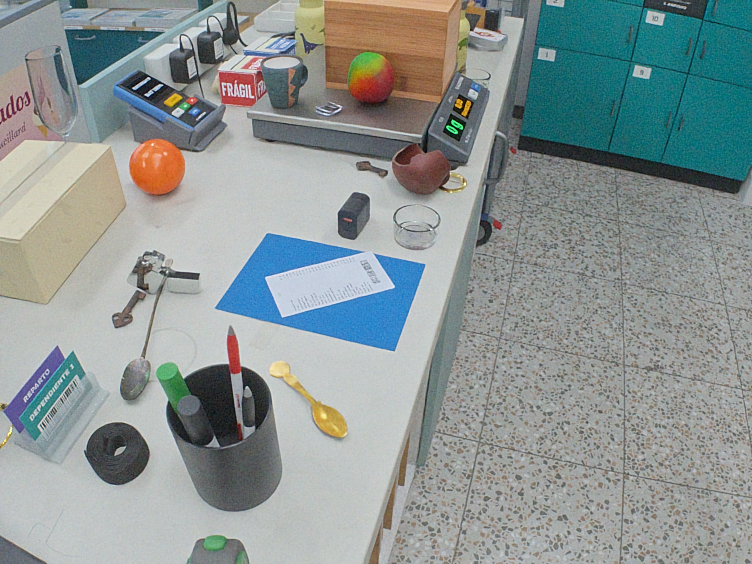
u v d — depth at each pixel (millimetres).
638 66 2294
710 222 2364
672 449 1536
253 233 768
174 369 416
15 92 1924
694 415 1620
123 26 2955
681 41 2167
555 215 2368
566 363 1779
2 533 446
